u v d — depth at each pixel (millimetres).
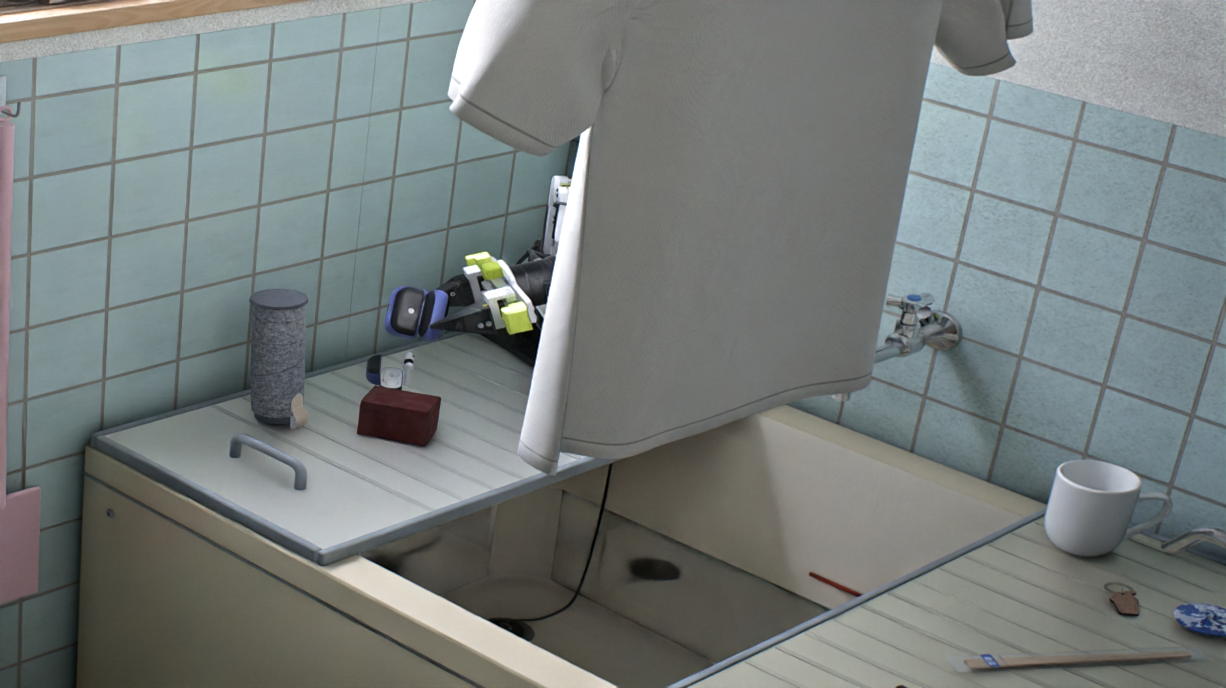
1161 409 2272
